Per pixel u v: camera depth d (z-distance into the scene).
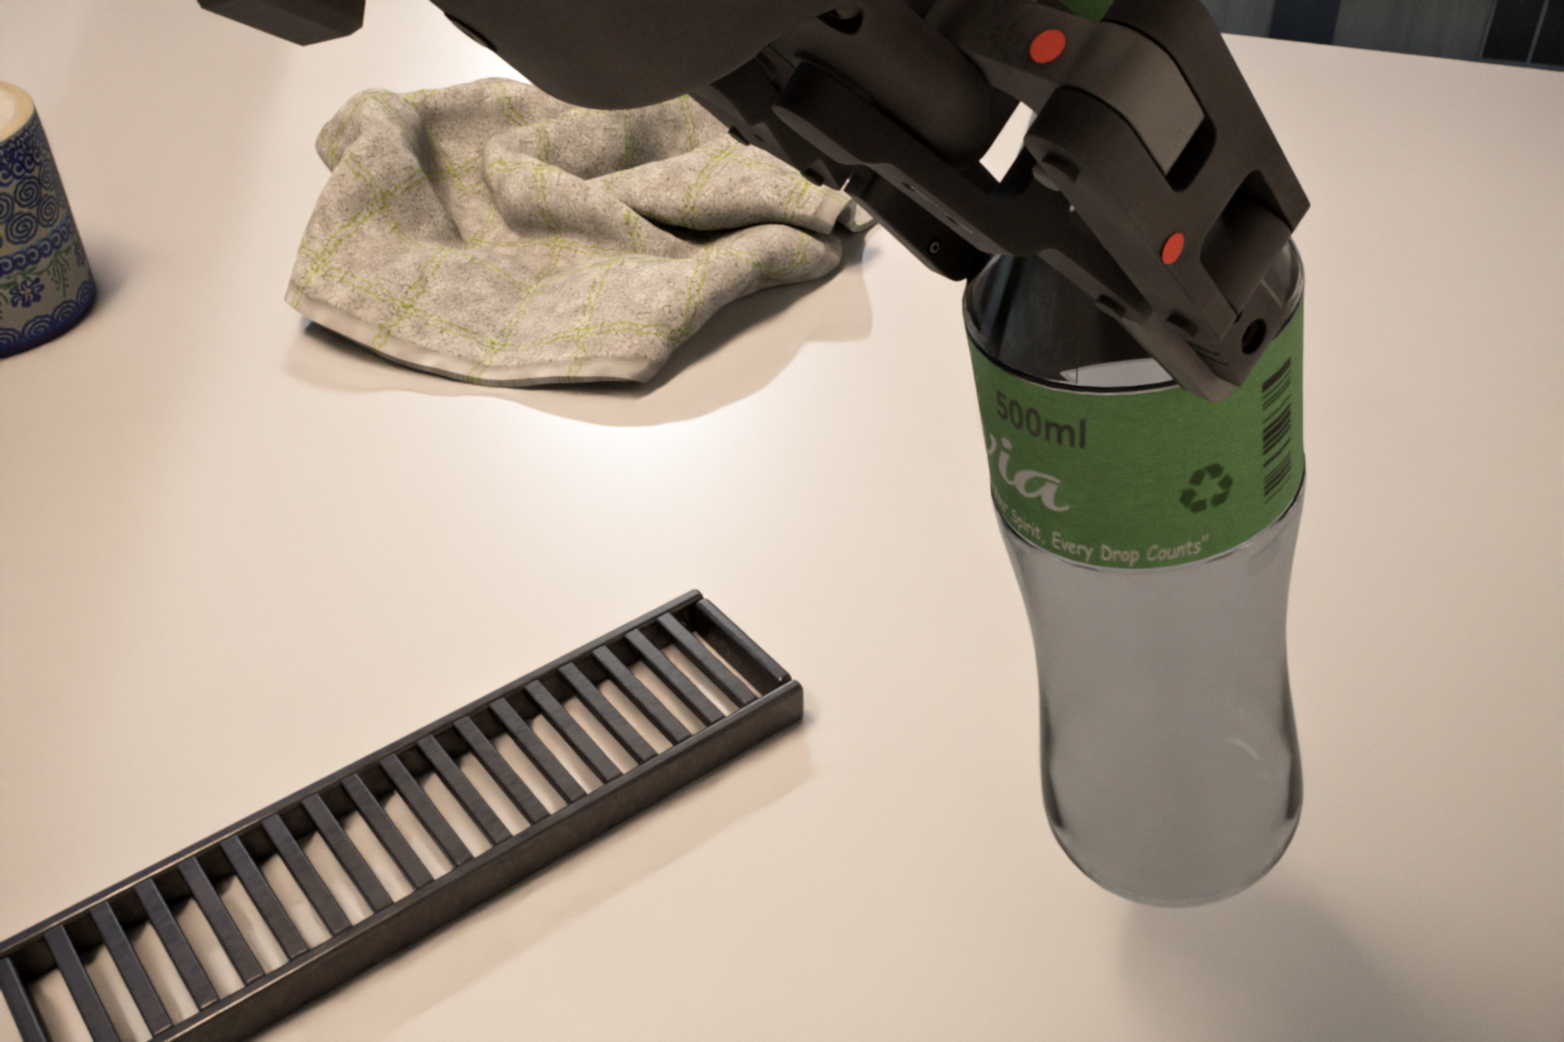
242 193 0.805
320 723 0.519
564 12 0.191
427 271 0.694
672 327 0.664
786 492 0.609
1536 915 0.453
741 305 0.715
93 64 0.934
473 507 0.605
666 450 0.631
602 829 0.479
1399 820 0.481
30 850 0.479
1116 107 0.188
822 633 0.548
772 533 0.590
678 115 0.809
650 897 0.463
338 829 0.464
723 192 0.722
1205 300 0.221
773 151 0.278
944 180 0.231
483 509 0.604
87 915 0.444
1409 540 0.582
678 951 0.448
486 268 0.711
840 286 0.726
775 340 0.692
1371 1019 0.428
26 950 0.436
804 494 0.608
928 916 0.456
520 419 0.649
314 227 0.698
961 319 0.703
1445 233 0.757
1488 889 0.461
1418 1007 0.431
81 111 0.884
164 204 0.797
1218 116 0.201
